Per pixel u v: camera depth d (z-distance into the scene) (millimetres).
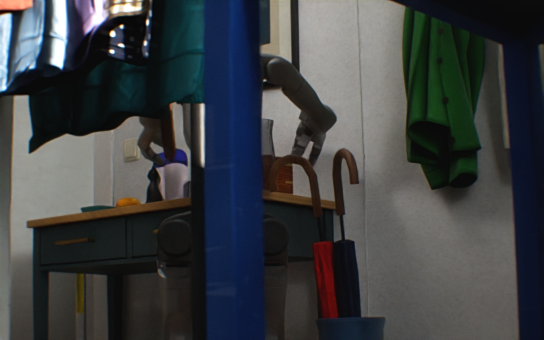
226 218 700
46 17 1031
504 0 1015
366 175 2723
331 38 2862
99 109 1317
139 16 1126
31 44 1016
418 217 2597
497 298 2415
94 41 1197
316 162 2844
